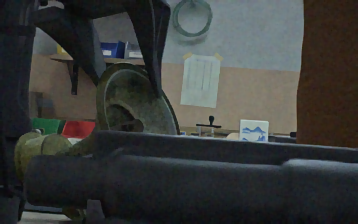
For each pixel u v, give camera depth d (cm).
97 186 44.2
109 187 43.9
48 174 44.3
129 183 43.3
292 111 275.9
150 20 51.3
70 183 44.2
